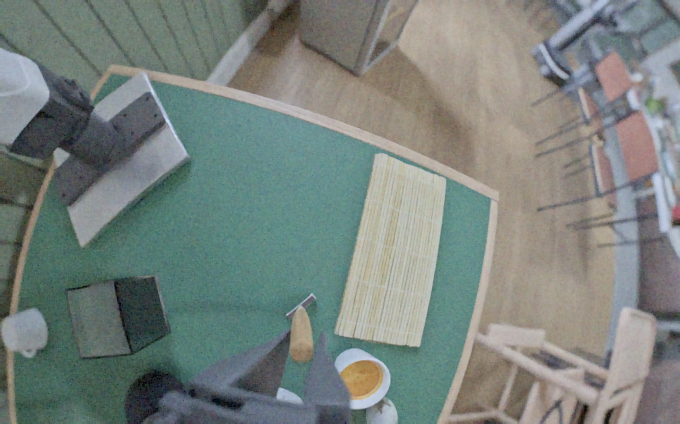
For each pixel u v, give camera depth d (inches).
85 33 10.43
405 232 11.51
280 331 9.70
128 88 9.43
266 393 4.16
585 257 53.89
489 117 53.00
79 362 6.75
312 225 10.91
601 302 53.44
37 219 7.36
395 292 10.82
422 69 51.07
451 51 55.76
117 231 8.75
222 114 10.99
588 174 62.86
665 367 21.17
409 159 12.71
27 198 10.27
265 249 10.27
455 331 11.36
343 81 45.28
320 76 44.43
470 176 47.35
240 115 11.18
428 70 51.47
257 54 42.66
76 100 4.94
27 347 5.01
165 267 9.08
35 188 10.97
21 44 5.52
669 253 51.62
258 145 11.09
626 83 26.88
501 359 41.04
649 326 13.45
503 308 43.29
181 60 25.32
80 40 10.33
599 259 56.27
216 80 35.74
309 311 10.14
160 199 9.57
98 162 7.85
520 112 57.44
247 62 41.82
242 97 11.41
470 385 38.51
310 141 11.68
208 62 31.62
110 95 9.10
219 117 10.92
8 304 8.38
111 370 7.25
